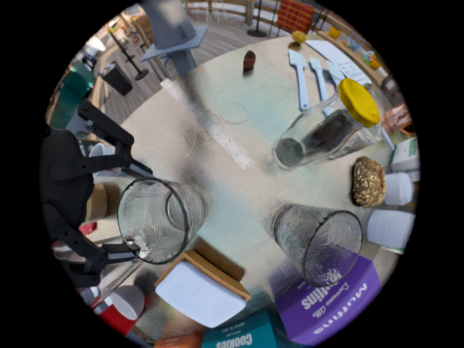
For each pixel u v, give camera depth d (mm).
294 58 213
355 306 55
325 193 168
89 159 51
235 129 193
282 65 218
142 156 194
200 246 166
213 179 181
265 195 174
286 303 121
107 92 1419
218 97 205
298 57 212
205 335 119
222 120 196
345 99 50
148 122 206
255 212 170
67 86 872
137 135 203
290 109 195
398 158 138
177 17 240
